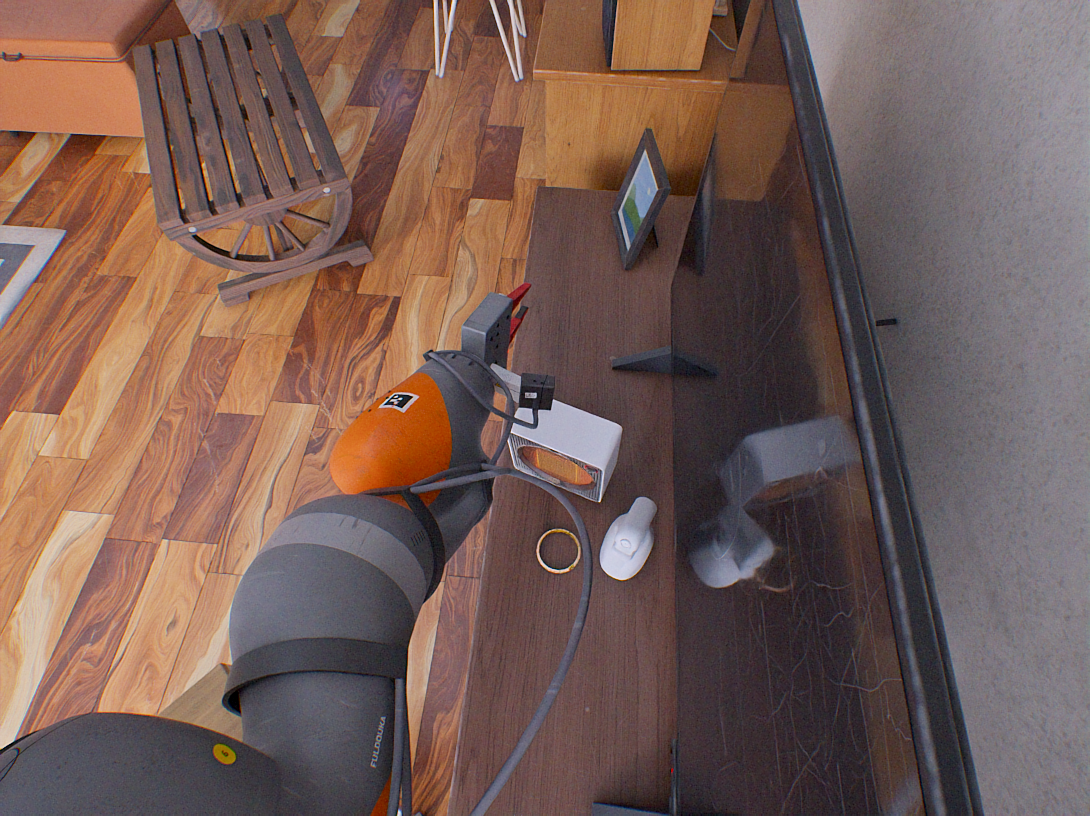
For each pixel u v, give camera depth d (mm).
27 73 1954
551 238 1224
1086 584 402
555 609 858
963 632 523
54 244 1966
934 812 233
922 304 629
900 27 715
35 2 1957
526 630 843
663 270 1185
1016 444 478
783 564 418
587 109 1297
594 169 1437
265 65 1840
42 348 1759
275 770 318
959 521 542
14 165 2167
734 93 678
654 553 901
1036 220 474
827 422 364
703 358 740
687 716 671
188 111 1731
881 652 281
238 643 393
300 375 1724
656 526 922
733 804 482
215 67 1833
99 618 1379
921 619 267
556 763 762
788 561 409
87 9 1935
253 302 1856
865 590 302
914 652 261
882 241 726
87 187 2110
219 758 292
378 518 454
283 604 387
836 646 328
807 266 416
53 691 1300
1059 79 458
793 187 457
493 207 2080
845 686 314
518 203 2092
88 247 1965
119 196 2088
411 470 563
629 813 707
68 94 2017
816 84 489
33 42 1853
